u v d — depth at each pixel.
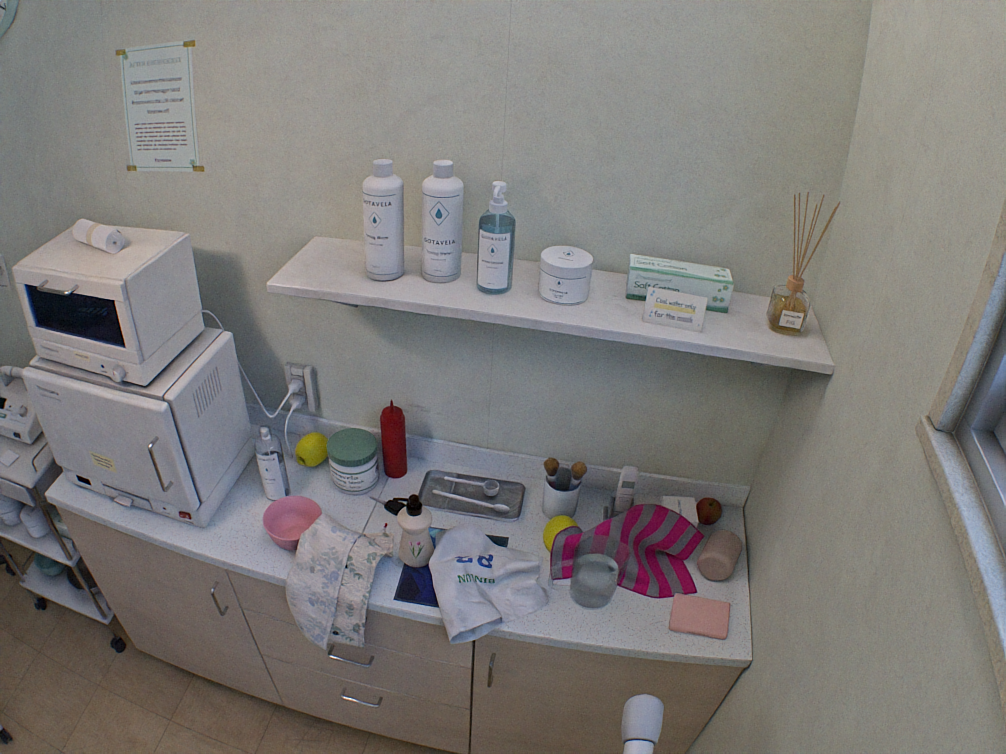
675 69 1.039
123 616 1.647
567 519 1.366
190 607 1.477
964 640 0.477
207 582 1.379
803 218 1.128
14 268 1.110
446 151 1.203
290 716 1.745
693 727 1.337
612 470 1.511
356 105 1.183
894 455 0.750
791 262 1.179
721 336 1.088
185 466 1.242
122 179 1.361
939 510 0.601
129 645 1.854
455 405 1.514
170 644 1.656
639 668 1.224
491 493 1.495
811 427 1.117
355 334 1.464
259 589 1.335
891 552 0.699
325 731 1.717
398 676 1.417
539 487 1.542
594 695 1.310
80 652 1.782
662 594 1.284
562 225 1.238
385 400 1.548
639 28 1.014
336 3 1.077
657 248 1.224
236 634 1.492
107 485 1.363
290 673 1.544
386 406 1.557
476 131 1.171
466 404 1.507
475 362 1.441
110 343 1.159
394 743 1.709
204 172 1.315
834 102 1.000
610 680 1.265
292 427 1.637
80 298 1.313
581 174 1.178
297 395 1.559
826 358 1.049
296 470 1.539
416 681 1.413
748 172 1.108
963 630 0.485
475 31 1.070
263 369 1.576
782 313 1.085
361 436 1.492
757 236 1.168
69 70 1.224
